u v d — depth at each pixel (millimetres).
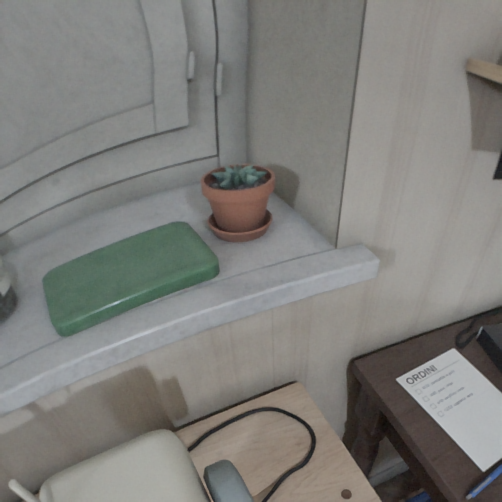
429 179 439
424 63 267
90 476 242
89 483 240
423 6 211
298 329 569
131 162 472
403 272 573
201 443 585
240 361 564
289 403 628
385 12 206
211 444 586
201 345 501
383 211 456
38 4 246
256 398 630
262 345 559
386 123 345
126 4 261
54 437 487
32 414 436
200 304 411
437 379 671
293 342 587
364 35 220
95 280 404
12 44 252
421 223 502
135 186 513
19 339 380
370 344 691
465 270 639
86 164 431
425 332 746
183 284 417
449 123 366
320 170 419
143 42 285
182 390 551
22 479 511
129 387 493
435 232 528
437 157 411
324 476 572
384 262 536
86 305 384
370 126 342
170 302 411
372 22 210
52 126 320
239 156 555
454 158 421
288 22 270
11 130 290
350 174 390
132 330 389
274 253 462
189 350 497
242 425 604
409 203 462
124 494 238
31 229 468
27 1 244
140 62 303
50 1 247
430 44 241
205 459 573
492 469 594
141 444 256
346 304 574
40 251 465
